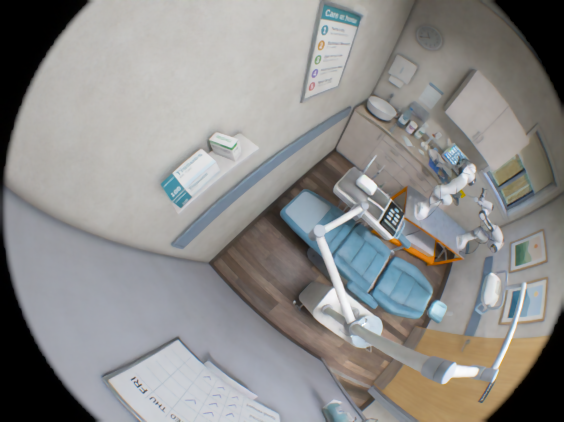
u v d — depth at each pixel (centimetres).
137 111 26.9
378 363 132.4
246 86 52.2
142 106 27.2
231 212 125.1
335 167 236.6
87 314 11.5
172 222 73.1
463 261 162.6
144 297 39.9
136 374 11.4
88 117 14.0
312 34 46.7
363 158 211.9
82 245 22.3
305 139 128.5
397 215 102.3
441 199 107.8
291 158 142.9
